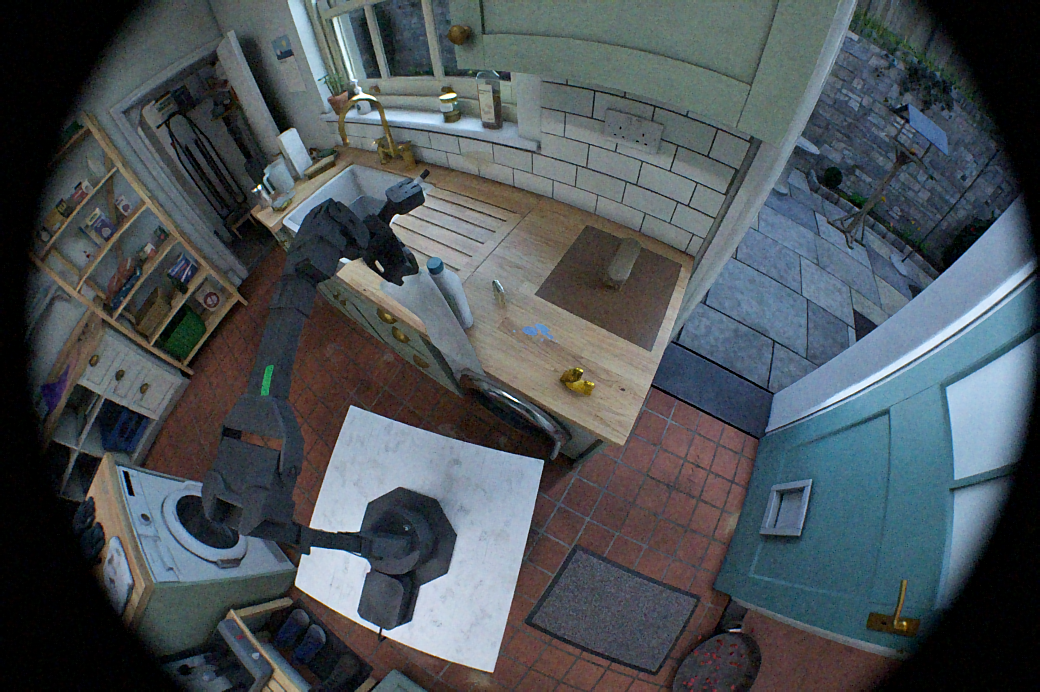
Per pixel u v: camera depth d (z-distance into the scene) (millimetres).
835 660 557
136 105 690
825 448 837
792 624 566
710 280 867
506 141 861
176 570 425
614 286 782
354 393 1559
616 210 880
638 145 669
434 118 970
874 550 392
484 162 996
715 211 694
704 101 290
